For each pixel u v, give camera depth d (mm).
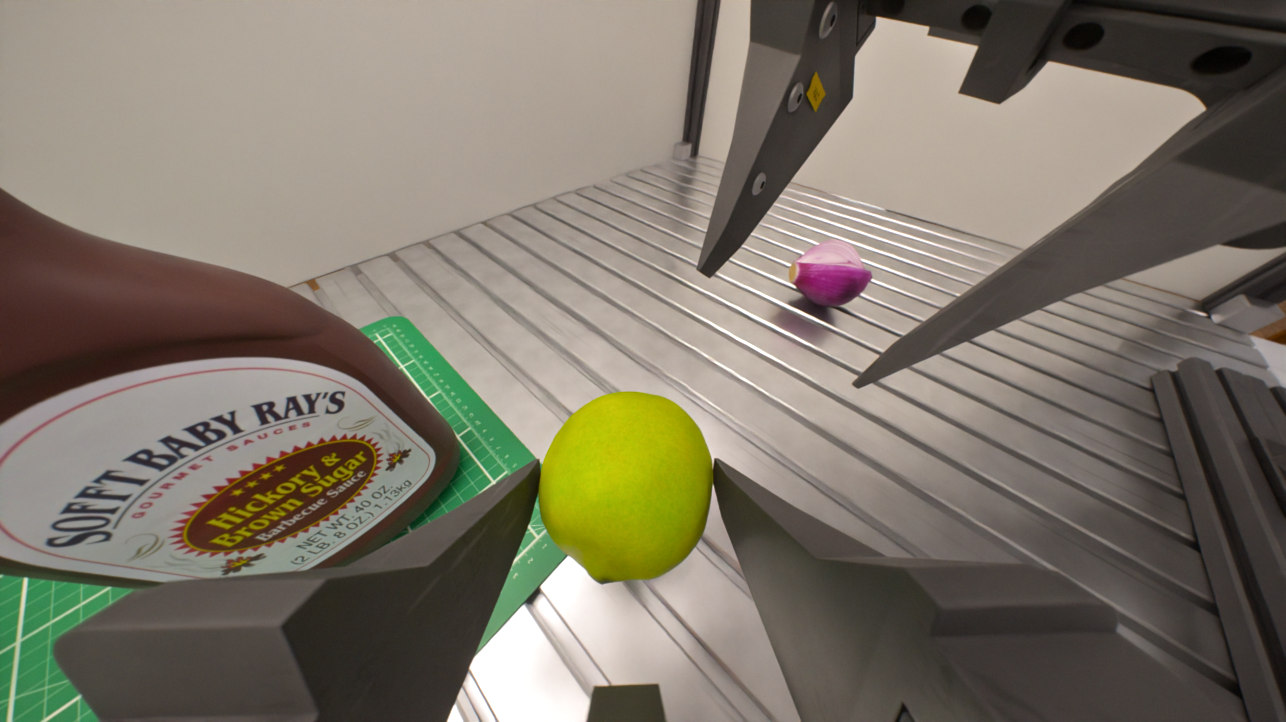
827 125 106
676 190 558
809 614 67
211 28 231
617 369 277
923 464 227
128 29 210
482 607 81
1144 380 290
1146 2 55
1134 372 297
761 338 310
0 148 200
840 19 78
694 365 283
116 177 234
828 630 62
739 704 153
